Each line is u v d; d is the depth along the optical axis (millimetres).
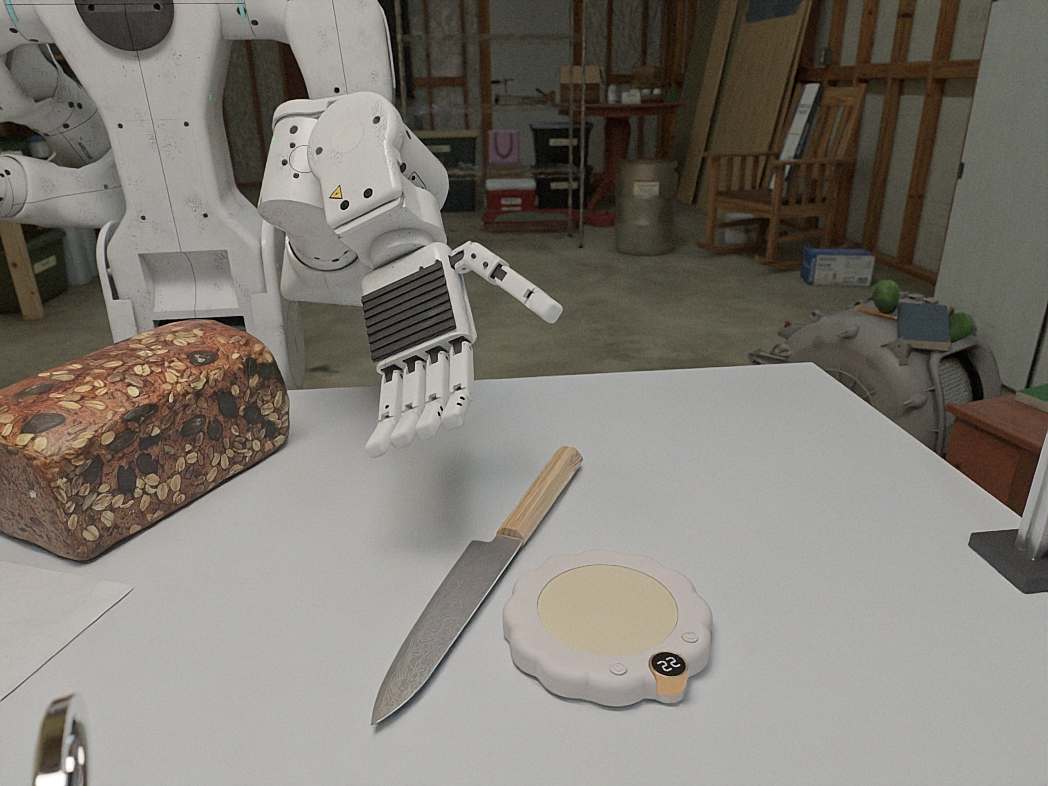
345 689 433
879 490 633
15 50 892
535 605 470
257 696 429
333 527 593
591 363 3076
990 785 366
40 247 4013
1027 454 1448
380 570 540
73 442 523
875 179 4667
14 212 934
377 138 556
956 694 422
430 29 8423
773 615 488
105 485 546
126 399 563
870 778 372
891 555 547
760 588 514
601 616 460
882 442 717
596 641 439
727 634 472
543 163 5105
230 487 655
